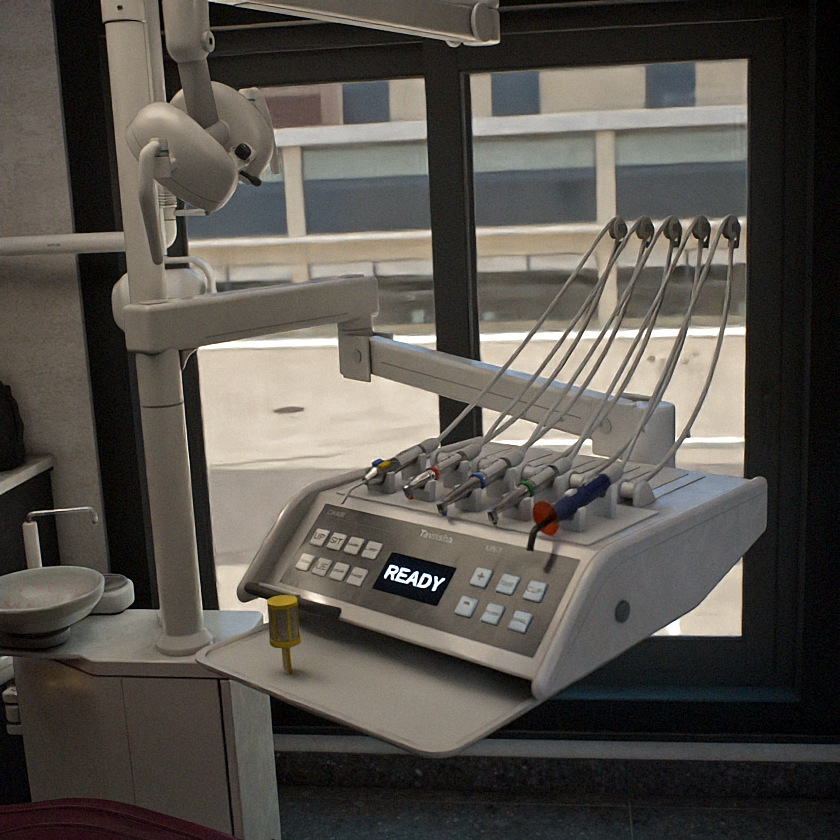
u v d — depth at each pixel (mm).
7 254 2808
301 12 1755
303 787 3115
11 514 2818
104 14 1839
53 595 2075
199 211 2686
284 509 1479
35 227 2907
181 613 1916
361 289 2186
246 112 1670
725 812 2890
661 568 1272
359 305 2186
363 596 1350
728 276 1612
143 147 1536
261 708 2073
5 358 2993
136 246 1909
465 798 3021
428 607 1288
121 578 2193
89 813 1806
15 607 2036
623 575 1211
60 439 3020
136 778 1954
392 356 2120
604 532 1269
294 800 3049
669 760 2971
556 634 1144
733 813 2883
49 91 2829
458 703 1196
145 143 1533
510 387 1886
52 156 2862
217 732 1914
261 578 1451
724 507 1373
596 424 1580
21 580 2072
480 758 3036
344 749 3097
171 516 1881
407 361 2088
